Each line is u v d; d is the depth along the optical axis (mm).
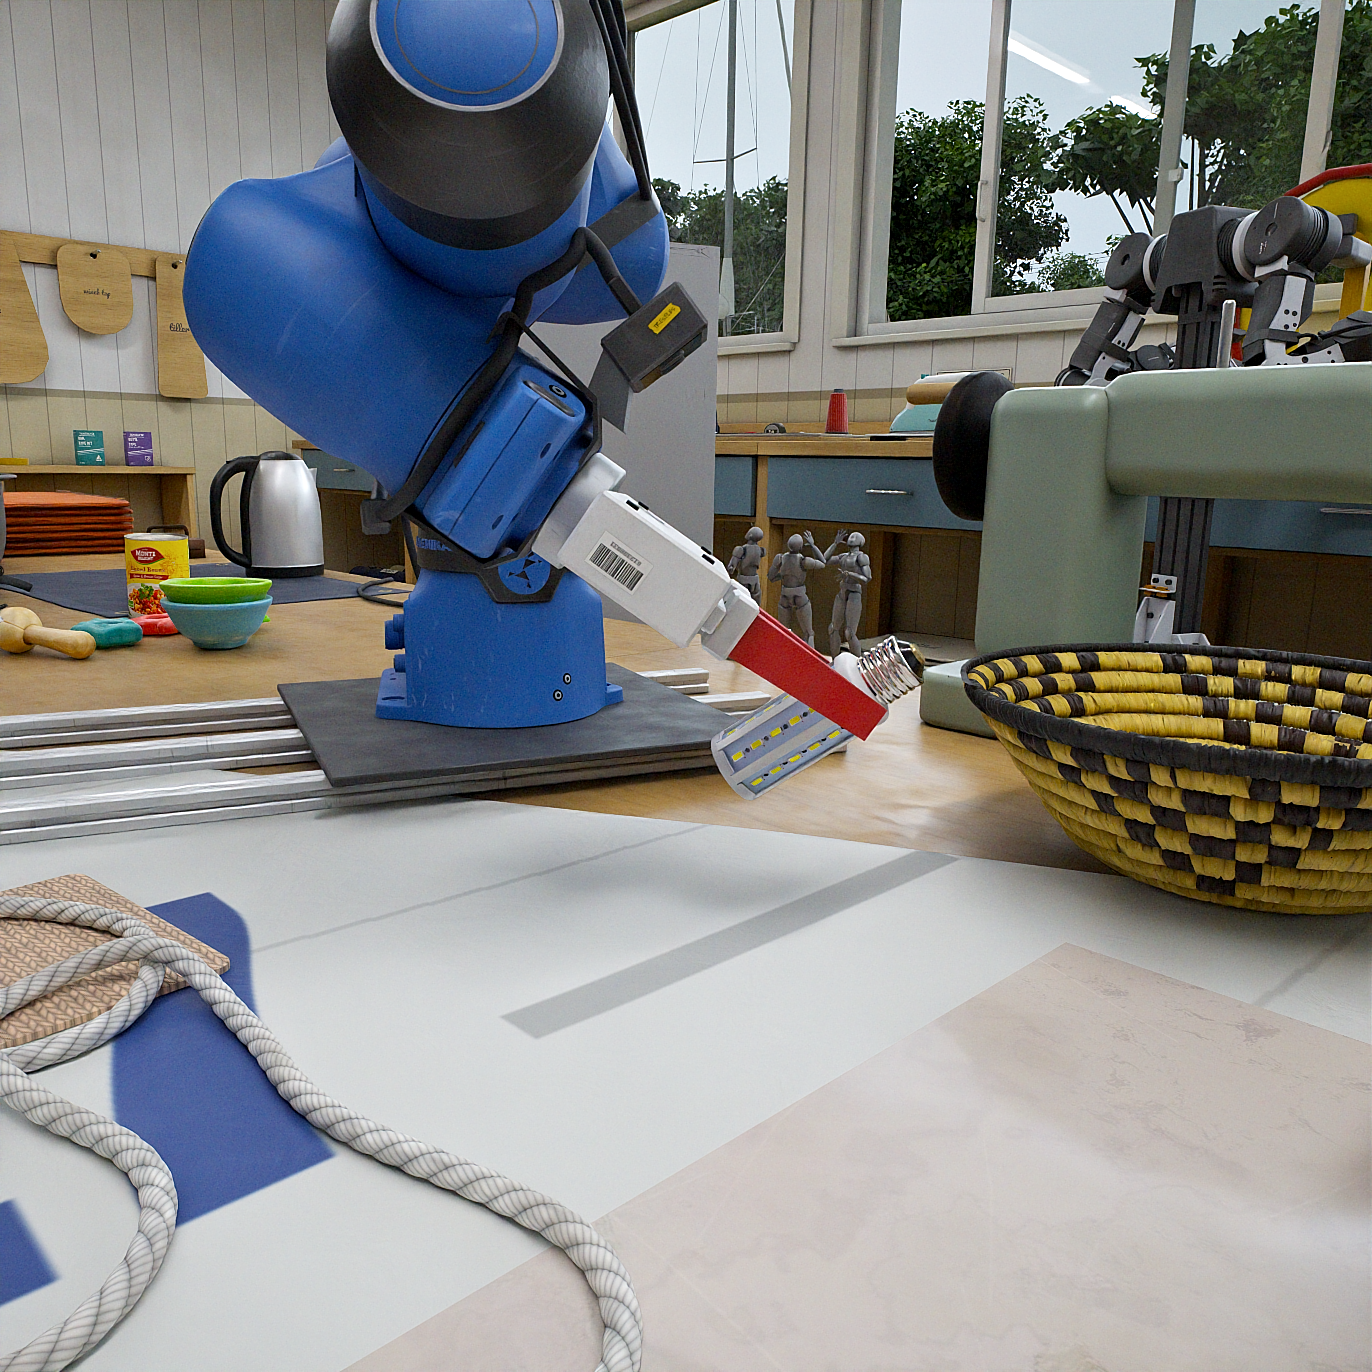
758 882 566
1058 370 2970
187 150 4454
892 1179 333
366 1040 408
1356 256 2206
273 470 1865
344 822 649
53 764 707
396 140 387
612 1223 312
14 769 698
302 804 665
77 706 931
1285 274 1665
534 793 713
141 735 831
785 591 1081
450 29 376
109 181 4279
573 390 481
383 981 453
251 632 1212
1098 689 698
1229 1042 416
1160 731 691
